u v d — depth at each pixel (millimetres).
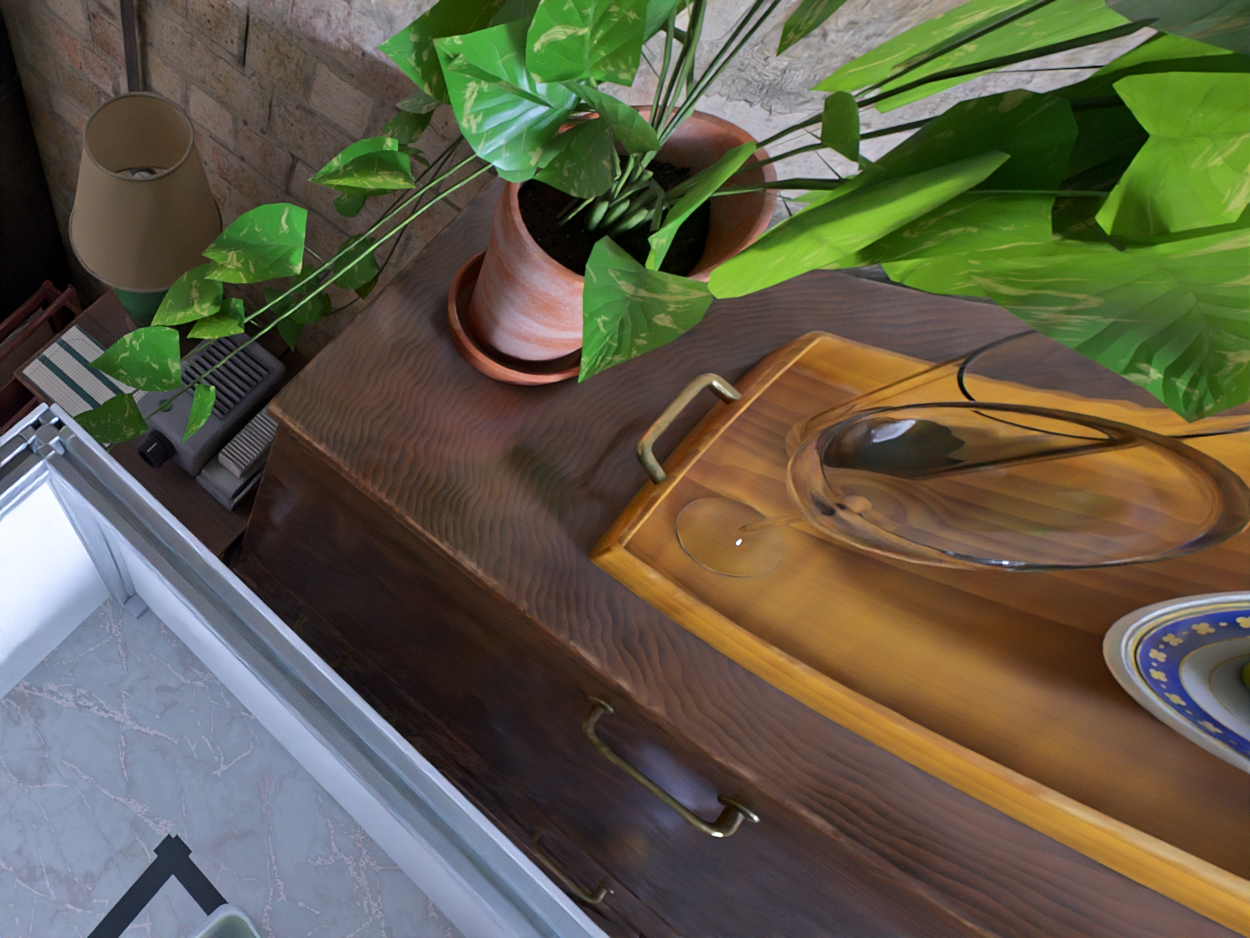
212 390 657
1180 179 312
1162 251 320
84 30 1151
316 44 848
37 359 1255
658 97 461
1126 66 358
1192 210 307
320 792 942
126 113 952
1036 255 349
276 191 1081
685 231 511
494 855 377
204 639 768
